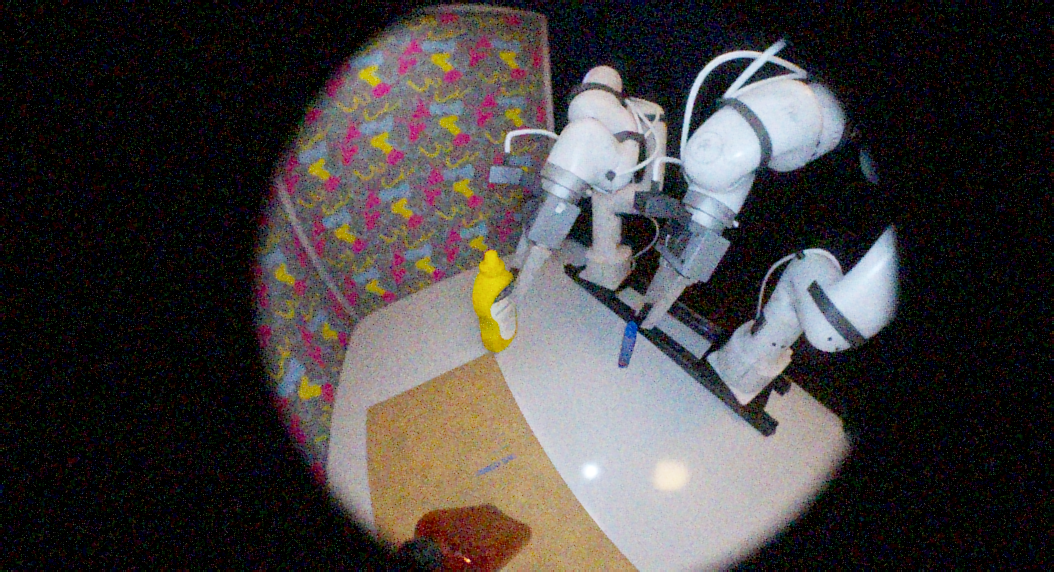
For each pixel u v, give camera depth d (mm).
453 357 433
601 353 438
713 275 2152
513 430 300
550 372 405
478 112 491
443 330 506
